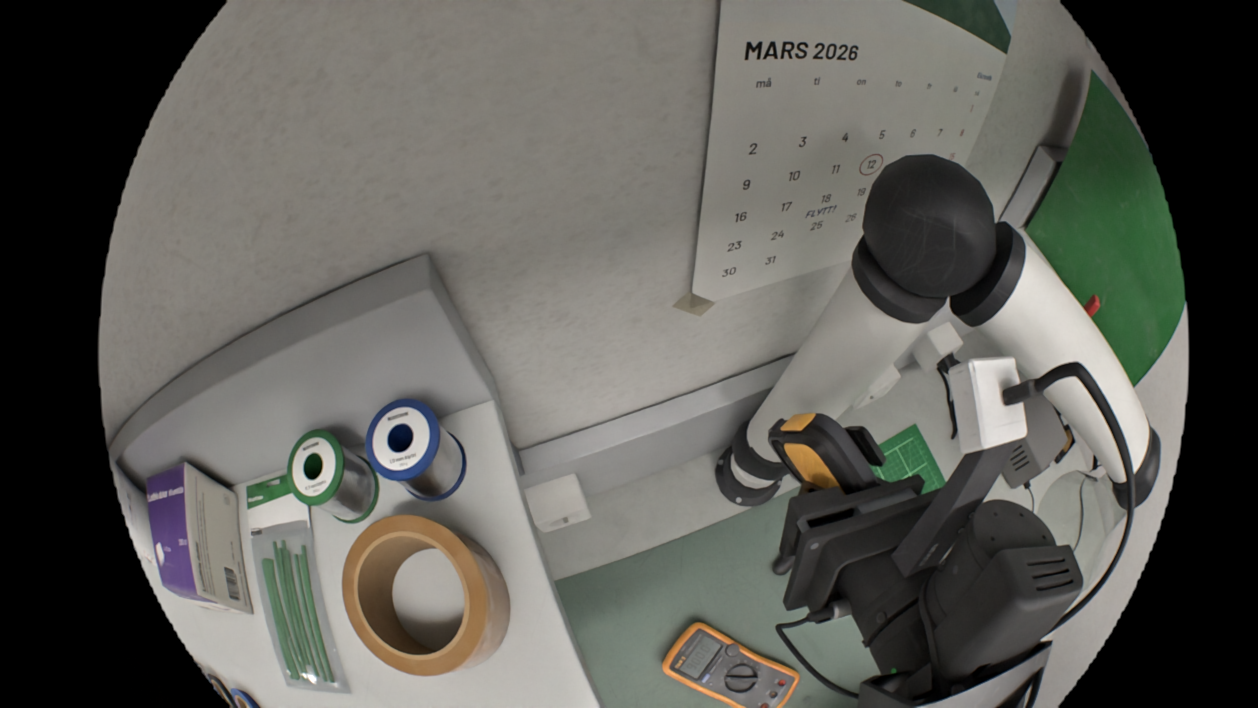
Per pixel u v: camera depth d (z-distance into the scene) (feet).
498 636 0.787
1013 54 0.774
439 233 0.799
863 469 0.830
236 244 0.572
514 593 0.884
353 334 0.756
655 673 1.691
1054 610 0.296
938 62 0.774
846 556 0.670
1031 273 0.624
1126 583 1.140
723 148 0.859
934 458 2.177
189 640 0.529
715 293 1.282
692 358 1.594
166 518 0.600
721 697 1.528
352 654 0.759
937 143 1.037
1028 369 0.709
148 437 0.592
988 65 0.794
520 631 0.840
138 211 0.320
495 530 0.956
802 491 0.884
